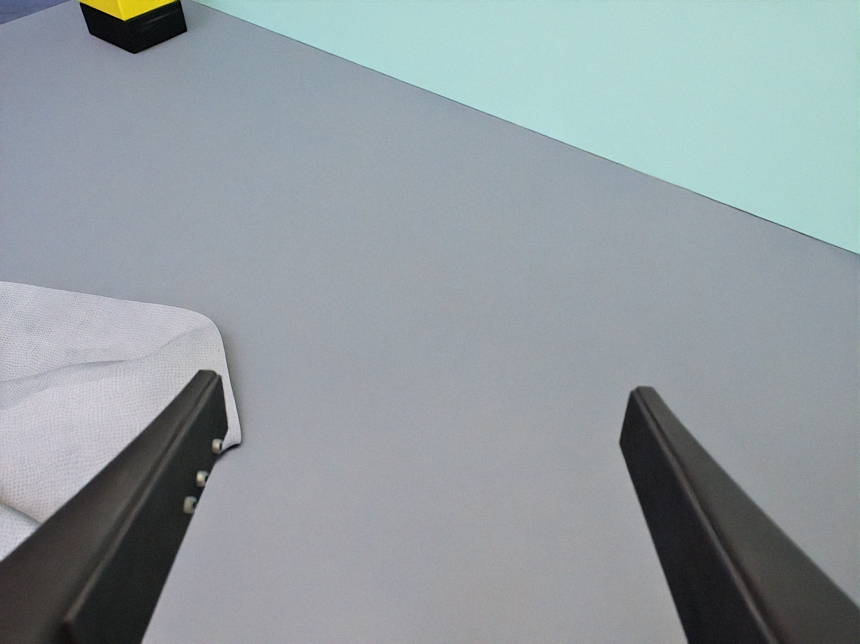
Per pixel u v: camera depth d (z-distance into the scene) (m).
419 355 0.384
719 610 0.088
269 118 0.555
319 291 0.416
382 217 0.470
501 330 0.400
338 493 0.321
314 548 0.302
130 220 0.456
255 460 0.332
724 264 0.451
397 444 0.342
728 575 0.086
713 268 0.448
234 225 0.457
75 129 0.531
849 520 0.323
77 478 0.299
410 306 0.411
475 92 0.571
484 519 0.315
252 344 0.384
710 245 0.465
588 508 0.321
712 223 0.482
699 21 0.433
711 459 0.106
